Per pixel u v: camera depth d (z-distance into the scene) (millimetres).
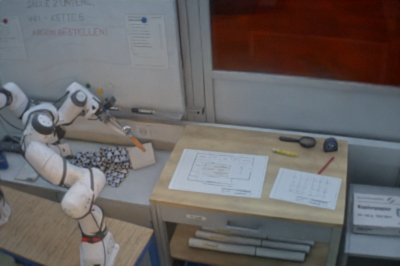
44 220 2385
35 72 2800
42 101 2913
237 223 2201
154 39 2481
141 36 2489
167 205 2225
